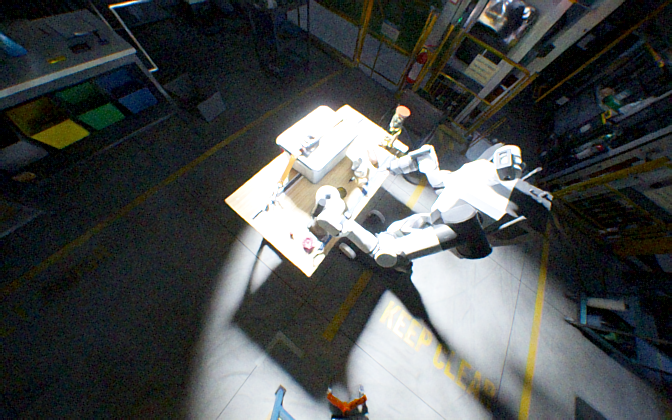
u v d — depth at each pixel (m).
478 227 0.469
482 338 1.660
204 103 1.885
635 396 1.691
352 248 1.612
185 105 1.968
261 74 2.558
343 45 4.513
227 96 2.275
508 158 0.458
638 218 2.129
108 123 1.471
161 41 2.476
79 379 1.083
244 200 0.977
